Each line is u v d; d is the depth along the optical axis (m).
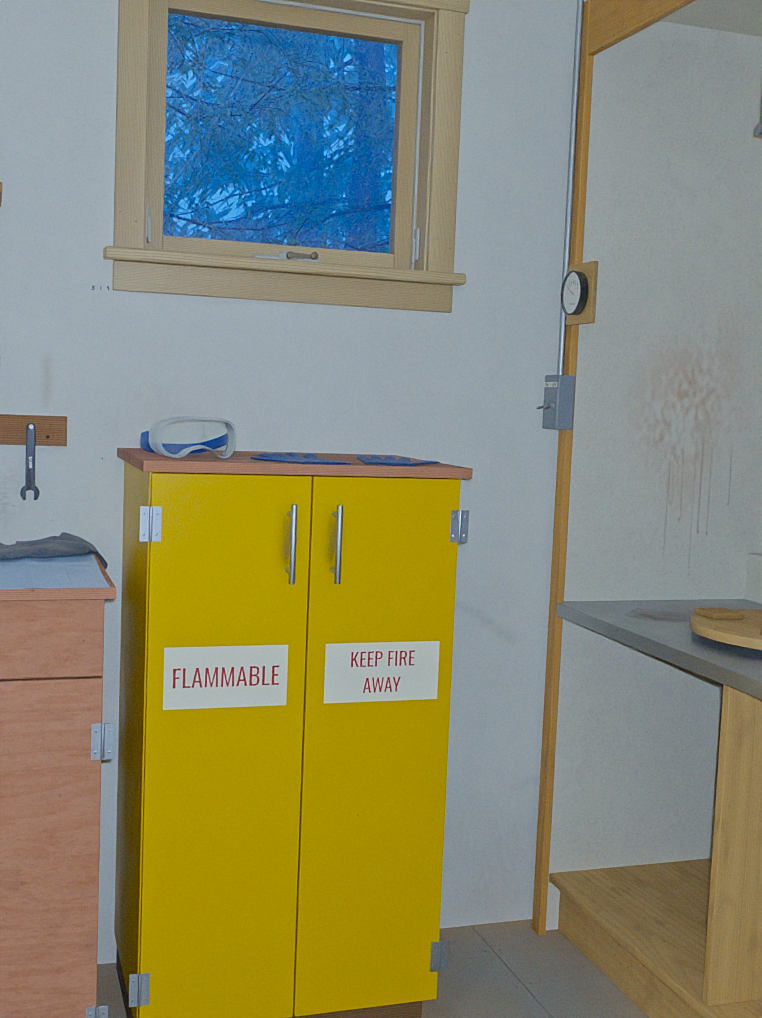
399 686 2.238
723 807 2.173
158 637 2.089
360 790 2.235
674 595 2.840
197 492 2.086
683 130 2.727
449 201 2.625
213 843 2.157
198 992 2.176
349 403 2.617
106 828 2.543
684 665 2.222
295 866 2.210
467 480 2.721
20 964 1.971
